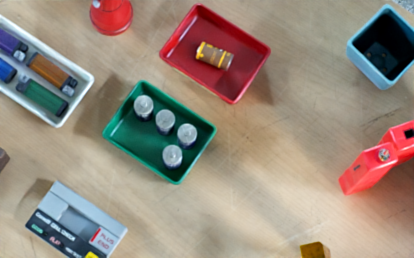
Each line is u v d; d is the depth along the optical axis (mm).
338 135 1494
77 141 1480
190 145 1455
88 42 1515
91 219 1436
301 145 1489
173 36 1491
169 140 1482
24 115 1486
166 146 1479
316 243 1357
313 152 1487
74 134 1482
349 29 1533
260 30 1528
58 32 1517
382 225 1465
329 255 1419
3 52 1504
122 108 1467
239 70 1509
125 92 1499
